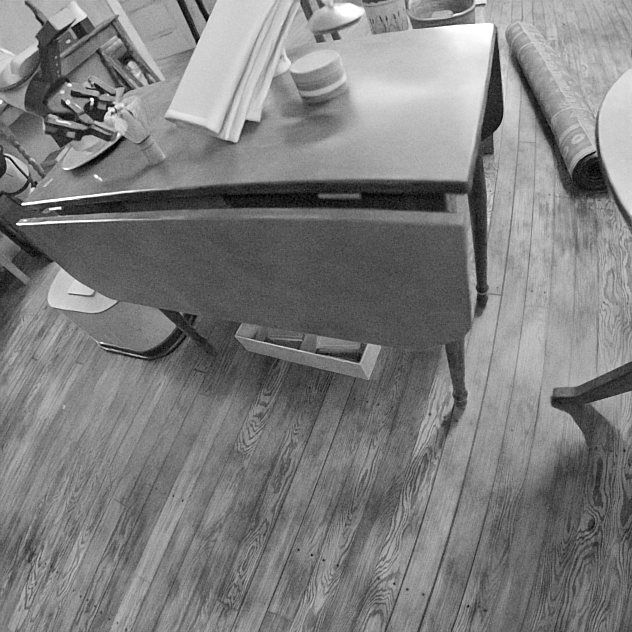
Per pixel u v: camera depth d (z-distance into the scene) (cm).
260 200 57.2
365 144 46.3
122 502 112.8
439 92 48.4
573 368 93.9
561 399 89.0
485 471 88.2
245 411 118.1
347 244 46.2
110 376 144.3
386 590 80.1
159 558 99.4
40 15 41.7
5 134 189.0
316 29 44.4
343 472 99.2
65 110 52.3
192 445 117.0
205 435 117.7
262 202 57.4
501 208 129.9
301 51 71.3
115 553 103.6
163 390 132.4
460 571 77.6
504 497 83.5
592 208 117.8
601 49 167.4
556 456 84.2
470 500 85.7
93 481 120.3
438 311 50.8
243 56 52.5
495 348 104.3
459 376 82.7
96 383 144.8
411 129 45.4
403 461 96.0
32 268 217.5
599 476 78.1
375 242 44.2
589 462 80.6
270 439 110.6
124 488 115.4
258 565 91.6
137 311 124.4
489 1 236.3
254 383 122.6
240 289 65.0
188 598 90.9
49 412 144.8
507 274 115.4
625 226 110.1
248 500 102.3
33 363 165.8
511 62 180.7
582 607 64.5
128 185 61.2
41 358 165.6
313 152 48.7
